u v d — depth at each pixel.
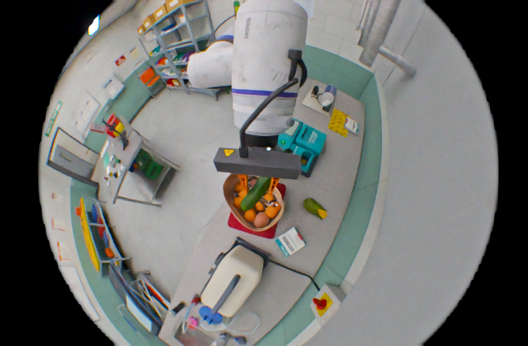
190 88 2.075
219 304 0.248
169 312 0.272
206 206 1.502
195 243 1.343
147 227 1.363
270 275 0.511
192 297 0.437
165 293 1.004
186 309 0.393
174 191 1.561
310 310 0.331
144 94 2.134
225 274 0.328
